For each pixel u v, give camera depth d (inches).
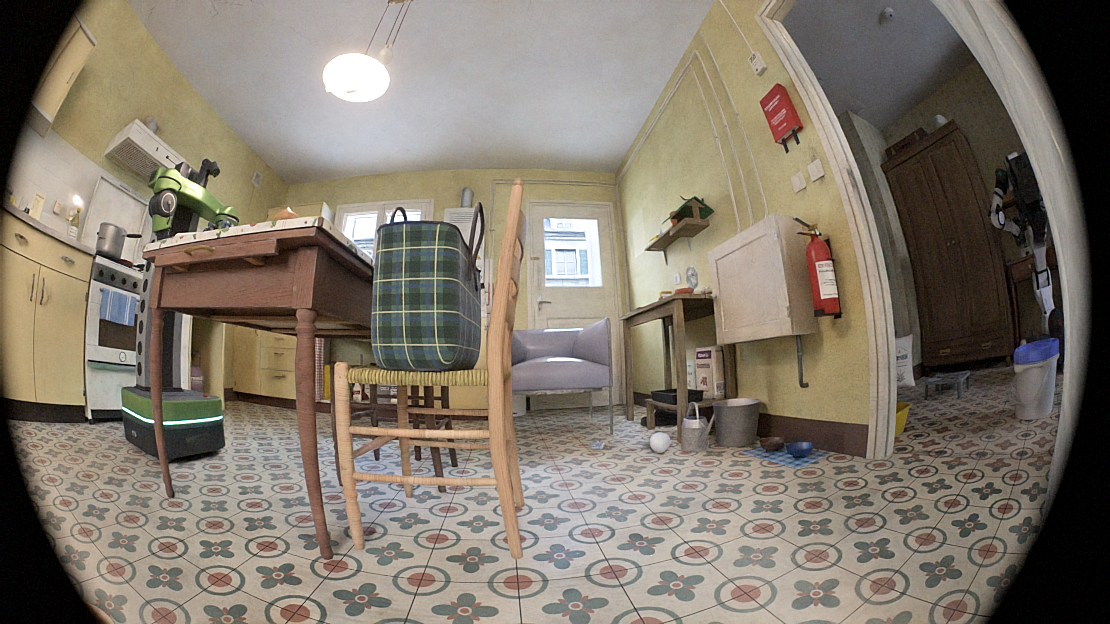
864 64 56.61
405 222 28.30
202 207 40.47
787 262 45.13
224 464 33.88
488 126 113.12
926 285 63.01
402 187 136.83
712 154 72.53
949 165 45.34
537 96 98.64
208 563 11.94
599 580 21.00
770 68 46.22
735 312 58.45
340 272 30.27
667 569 21.16
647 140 110.14
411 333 27.15
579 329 107.02
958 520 7.54
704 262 80.60
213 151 74.83
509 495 26.20
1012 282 25.04
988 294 35.65
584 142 124.91
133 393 23.52
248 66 59.17
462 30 69.69
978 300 40.04
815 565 14.99
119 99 24.16
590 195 144.92
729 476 39.94
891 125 76.89
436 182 138.78
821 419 41.19
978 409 21.49
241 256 21.76
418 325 27.25
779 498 28.99
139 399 23.29
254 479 32.62
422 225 28.54
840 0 39.29
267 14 45.37
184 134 57.74
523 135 119.75
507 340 41.00
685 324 90.95
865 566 11.52
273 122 87.54
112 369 27.57
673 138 91.29
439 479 25.97
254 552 16.87
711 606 15.00
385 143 115.71
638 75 87.74
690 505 33.25
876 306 32.02
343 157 119.63
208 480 26.50
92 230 26.31
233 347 94.85
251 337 96.74
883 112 73.00
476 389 103.61
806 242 46.20
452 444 39.44
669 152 94.93
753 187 59.17
